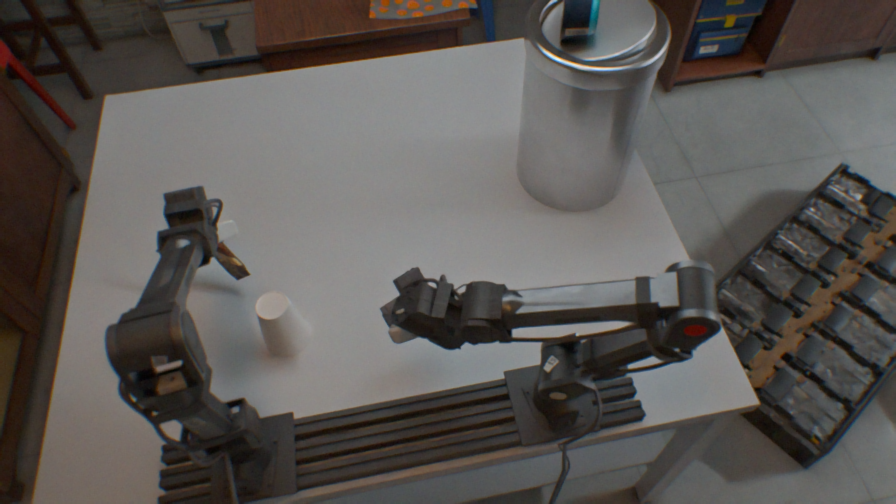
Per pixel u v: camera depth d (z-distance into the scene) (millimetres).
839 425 1725
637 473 1803
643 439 1621
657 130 2574
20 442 1877
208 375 797
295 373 1192
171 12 2521
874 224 2100
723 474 1798
